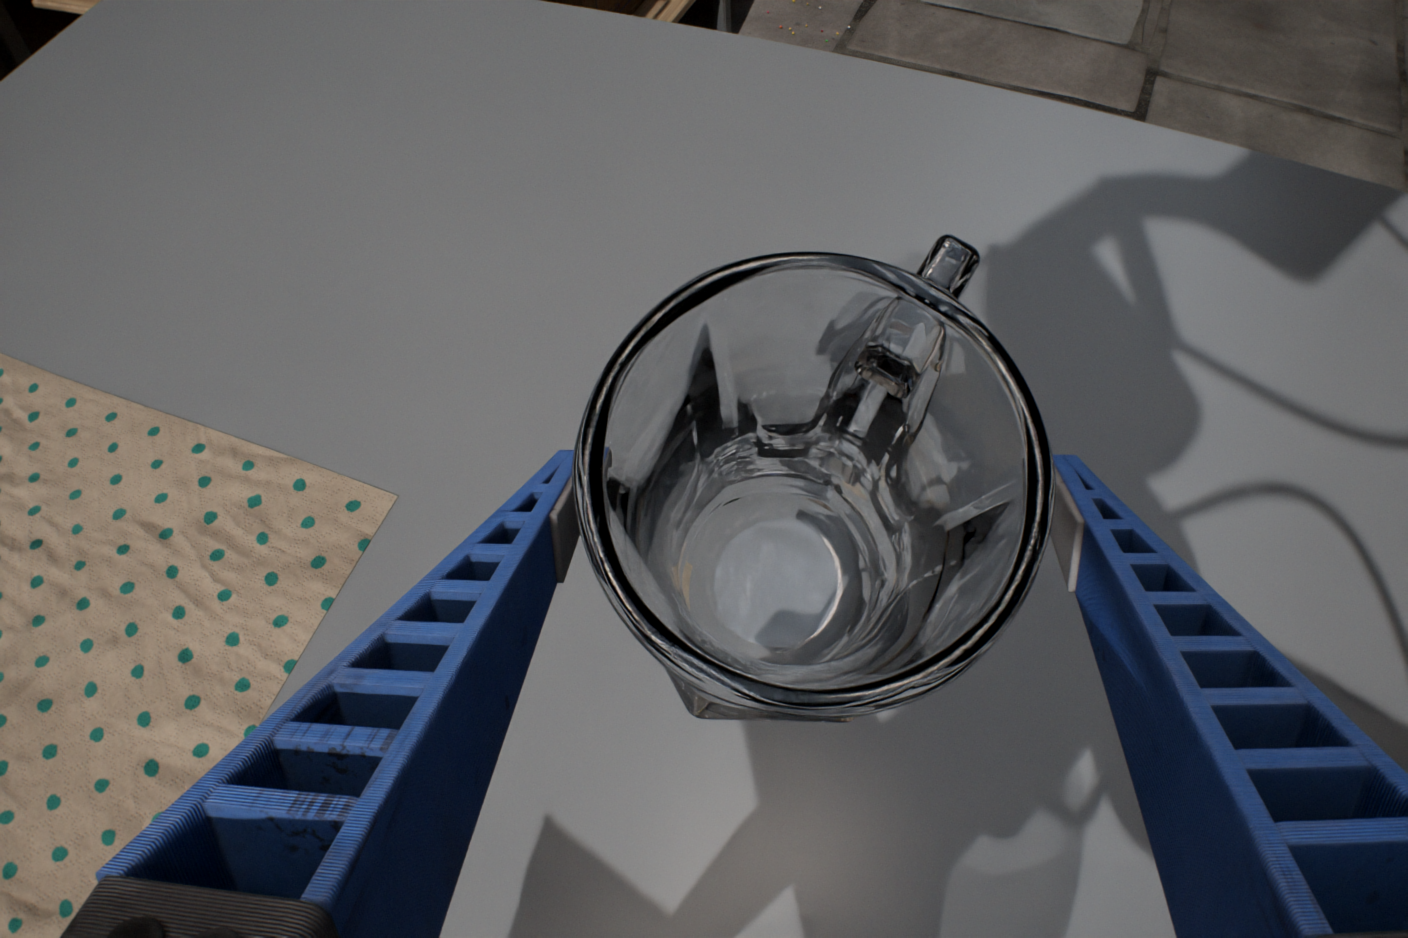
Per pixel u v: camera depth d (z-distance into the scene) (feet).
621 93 2.474
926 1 7.699
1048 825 1.438
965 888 1.393
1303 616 1.606
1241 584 1.646
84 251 2.243
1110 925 1.350
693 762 1.516
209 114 2.526
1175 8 7.598
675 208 2.219
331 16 2.769
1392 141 6.620
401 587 1.704
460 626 0.366
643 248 2.150
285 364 2.005
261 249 2.208
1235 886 0.261
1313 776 0.279
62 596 1.707
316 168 2.364
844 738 1.529
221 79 2.619
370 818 0.269
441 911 0.318
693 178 2.275
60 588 1.717
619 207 2.228
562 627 1.653
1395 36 7.392
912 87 2.449
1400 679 1.532
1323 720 0.299
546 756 1.528
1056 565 1.684
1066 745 1.506
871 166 2.279
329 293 2.115
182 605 1.692
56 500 1.829
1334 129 6.700
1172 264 2.077
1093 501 0.460
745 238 2.156
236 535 1.771
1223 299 2.017
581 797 1.490
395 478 1.834
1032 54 7.231
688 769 1.510
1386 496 1.731
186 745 1.544
